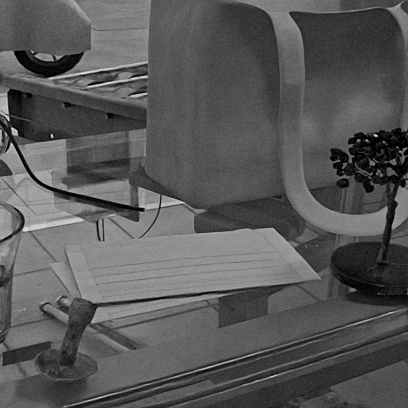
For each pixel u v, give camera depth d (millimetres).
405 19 682
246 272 580
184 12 650
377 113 756
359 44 724
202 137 667
